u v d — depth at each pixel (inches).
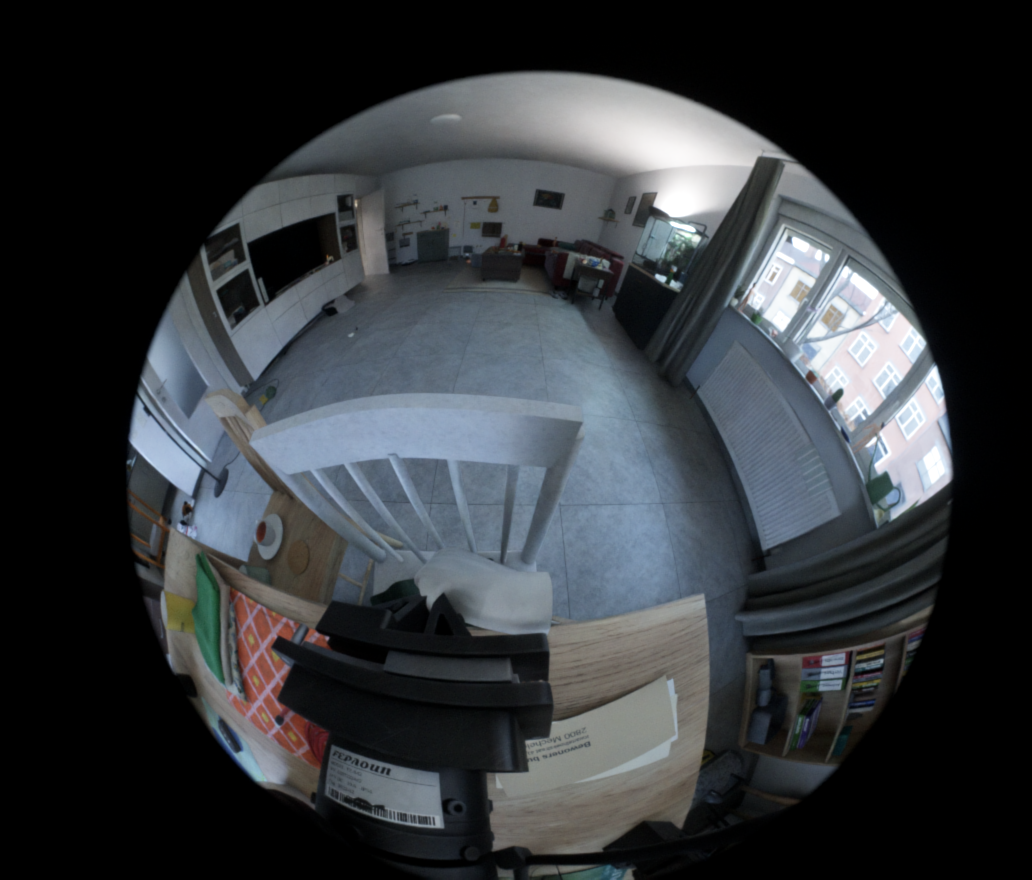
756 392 42.14
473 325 70.94
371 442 7.77
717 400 57.07
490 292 90.44
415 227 98.49
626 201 72.74
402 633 2.30
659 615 9.48
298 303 49.51
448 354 60.73
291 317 49.38
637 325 74.85
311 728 3.03
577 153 38.61
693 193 29.24
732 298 40.00
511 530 40.40
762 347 38.77
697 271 42.86
